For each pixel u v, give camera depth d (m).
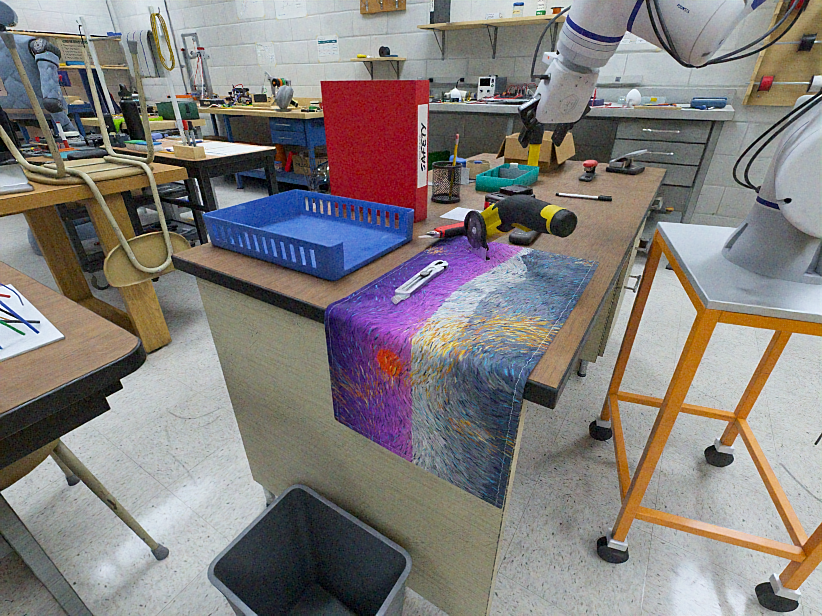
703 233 0.938
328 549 0.872
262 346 0.792
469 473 0.571
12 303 0.639
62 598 0.705
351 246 0.823
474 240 0.781
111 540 1.070
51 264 1.998
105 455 1.314
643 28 0.614
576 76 0.732
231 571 0.742
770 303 0.645
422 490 0.700
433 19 3.119
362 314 0.585
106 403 0.549
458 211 1.051
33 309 0.622
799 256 0.701
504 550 1.042
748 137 2.640
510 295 0.640
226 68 4.865
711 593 0.953
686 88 2.687
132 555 1.036
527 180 1.278
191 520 1.118
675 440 1.357
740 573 0.991
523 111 0.789
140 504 1.161
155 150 1.903
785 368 1.691
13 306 0.630
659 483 1.213
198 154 1.709
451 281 0.685
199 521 1.115
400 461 0.700
